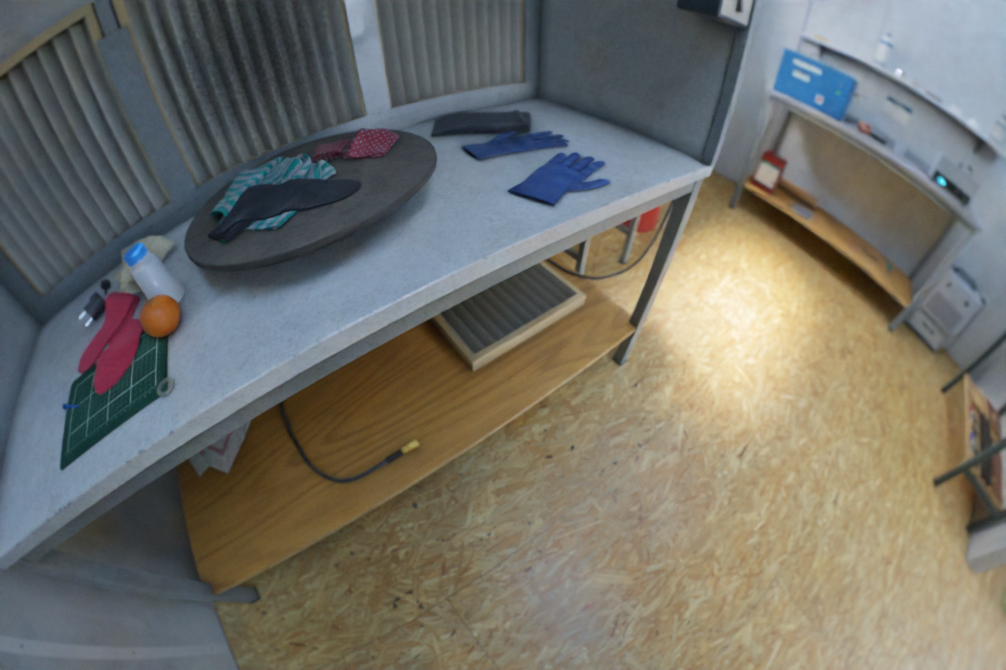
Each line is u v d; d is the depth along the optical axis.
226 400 0.318
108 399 0.308
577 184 0.532
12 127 0.198
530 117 0.787
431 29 0.642
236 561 0.673
